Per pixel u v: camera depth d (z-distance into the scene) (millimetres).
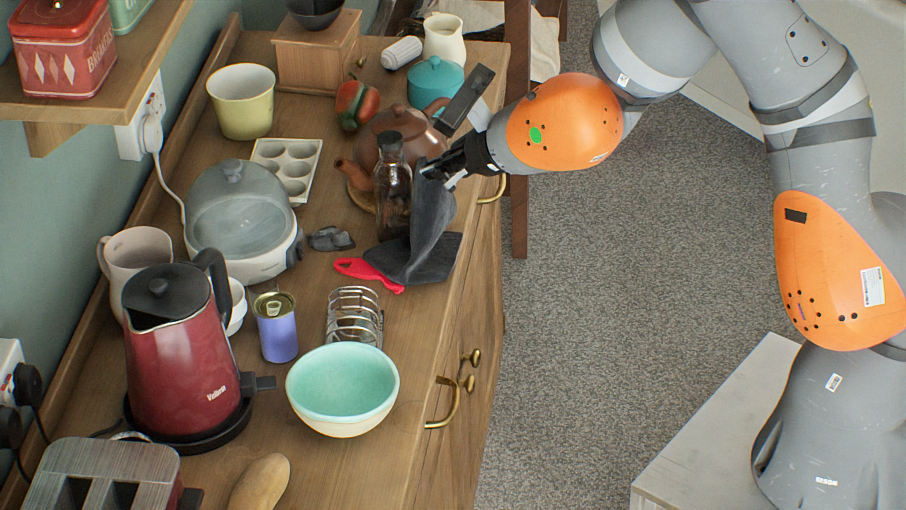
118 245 2365
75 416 2268
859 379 2032
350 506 2128
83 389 2311
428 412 2461
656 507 2196
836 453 2073
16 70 2049
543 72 4166
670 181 4147
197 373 2146
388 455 2199
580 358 3649
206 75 2859
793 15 1857
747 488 2185
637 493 2202
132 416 2248
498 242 3218
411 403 2275
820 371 2059
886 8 3417
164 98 2746
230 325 2353
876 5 3433
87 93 1983
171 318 2092
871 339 1915
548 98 2140
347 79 2881
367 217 2603
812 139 1889
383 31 4558
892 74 3466
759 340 3677
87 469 1922
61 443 1956
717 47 2020
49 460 1934
